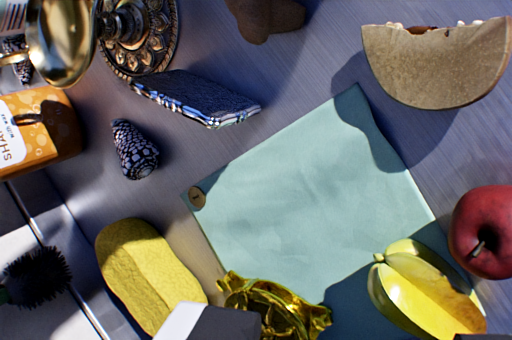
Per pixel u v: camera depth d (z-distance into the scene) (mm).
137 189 527
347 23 342
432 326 308
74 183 596
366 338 416
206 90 398
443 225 347
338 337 433
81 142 546
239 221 451
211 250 491
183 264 522
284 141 402
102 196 569
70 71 405
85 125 547
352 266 402
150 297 488
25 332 504
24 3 481
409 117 338
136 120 495
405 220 362
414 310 308
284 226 428
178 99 366
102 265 522
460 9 295
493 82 265
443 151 331
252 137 420
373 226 379
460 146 323
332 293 422
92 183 573
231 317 76
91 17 351
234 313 78
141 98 481
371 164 362
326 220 403
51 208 605
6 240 550
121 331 575
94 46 367
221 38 407
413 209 356
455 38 273
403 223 364
